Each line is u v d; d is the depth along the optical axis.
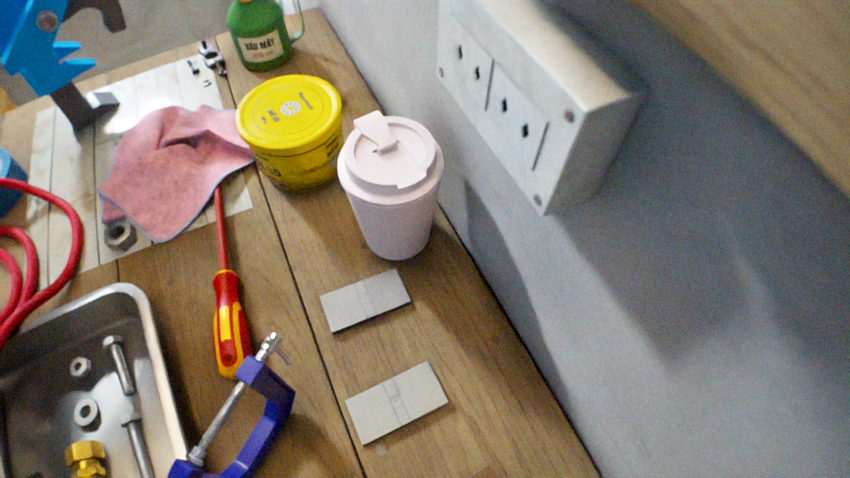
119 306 0.403
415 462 0.352
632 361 0.251
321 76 0.606
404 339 0.407
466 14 0.214
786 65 0.100
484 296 0.429
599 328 0.274
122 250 0.453
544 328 0.353
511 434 0.362
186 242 0.464
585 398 0.328
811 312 0.135
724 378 0.185
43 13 0.426
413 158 0.358
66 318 0.382
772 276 0.146
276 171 0.465
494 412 0.372
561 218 0.269
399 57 0.437
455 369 0.392
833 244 0.120
